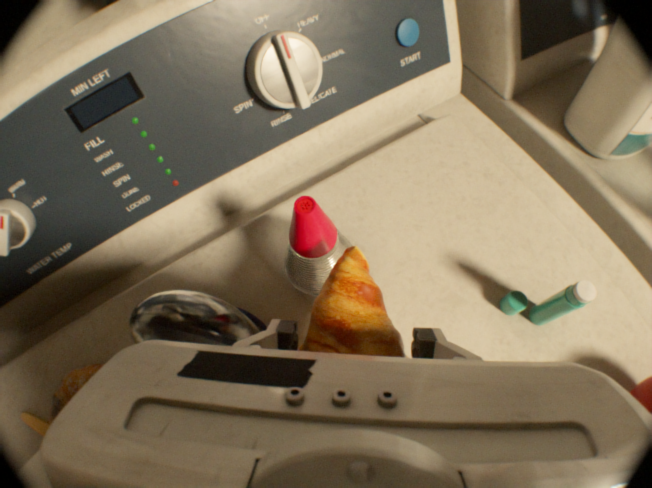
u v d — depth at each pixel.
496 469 0.072
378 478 0.071
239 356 0.128
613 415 0.090
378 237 0.291
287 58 0.250
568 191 0.355
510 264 0.270
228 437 0.092
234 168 0.313
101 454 0.078
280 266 0.289
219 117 0.284
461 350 0.152
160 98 0.256
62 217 0.268
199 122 0.279
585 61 0.395
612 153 0.312
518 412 0.098
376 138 0.366
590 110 0.303
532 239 0.277
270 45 0.249
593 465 0.065
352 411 0.101
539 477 0.063
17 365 0.273
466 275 0.270
